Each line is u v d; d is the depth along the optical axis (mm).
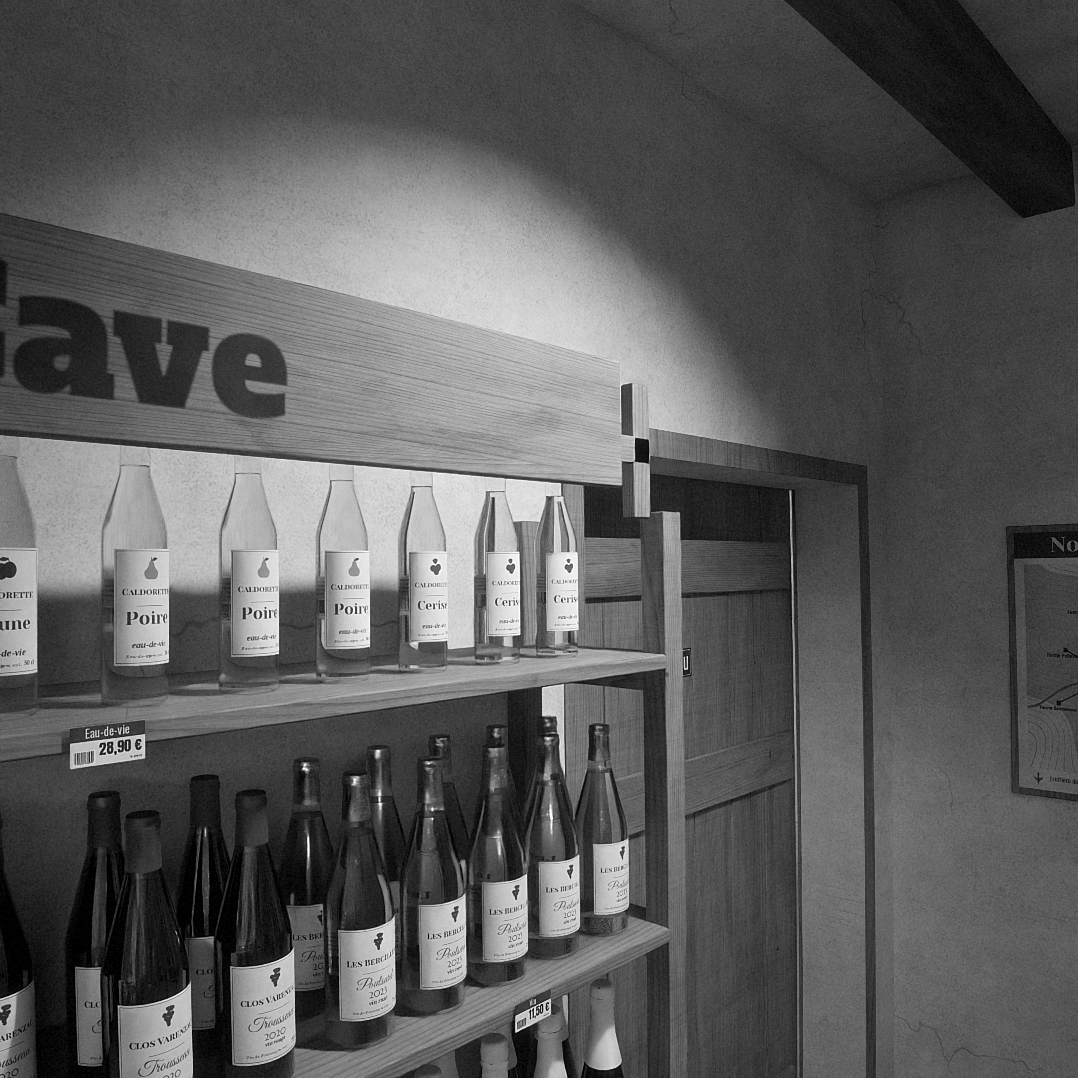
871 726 2578
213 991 942
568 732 1655
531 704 1518
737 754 2462
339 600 1000
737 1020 2456
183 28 1170
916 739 2635
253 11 1245
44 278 724
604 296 1783
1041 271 2413
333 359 923
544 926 1183
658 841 1307
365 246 1373
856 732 2561
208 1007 939
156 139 1141
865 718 2551
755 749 2530
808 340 2394
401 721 1391
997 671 2479
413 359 998
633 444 1308
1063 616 2348
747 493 2579
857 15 1526
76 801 1044
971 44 1776
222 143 1207
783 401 2283
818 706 2646
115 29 1104
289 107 1284
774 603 2667
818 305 2445
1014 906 2428
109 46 1099
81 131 1073
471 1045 1466
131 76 1118
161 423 792
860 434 2603
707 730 2393
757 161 2240
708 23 1826
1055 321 2387
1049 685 2368
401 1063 945
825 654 2634
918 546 2644
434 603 1091
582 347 1729
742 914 2489
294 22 1293
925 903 2602
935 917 2580
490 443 1078
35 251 719
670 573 1320
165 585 859
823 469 2416
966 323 2554
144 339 782
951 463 2580
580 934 1273
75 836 1041
